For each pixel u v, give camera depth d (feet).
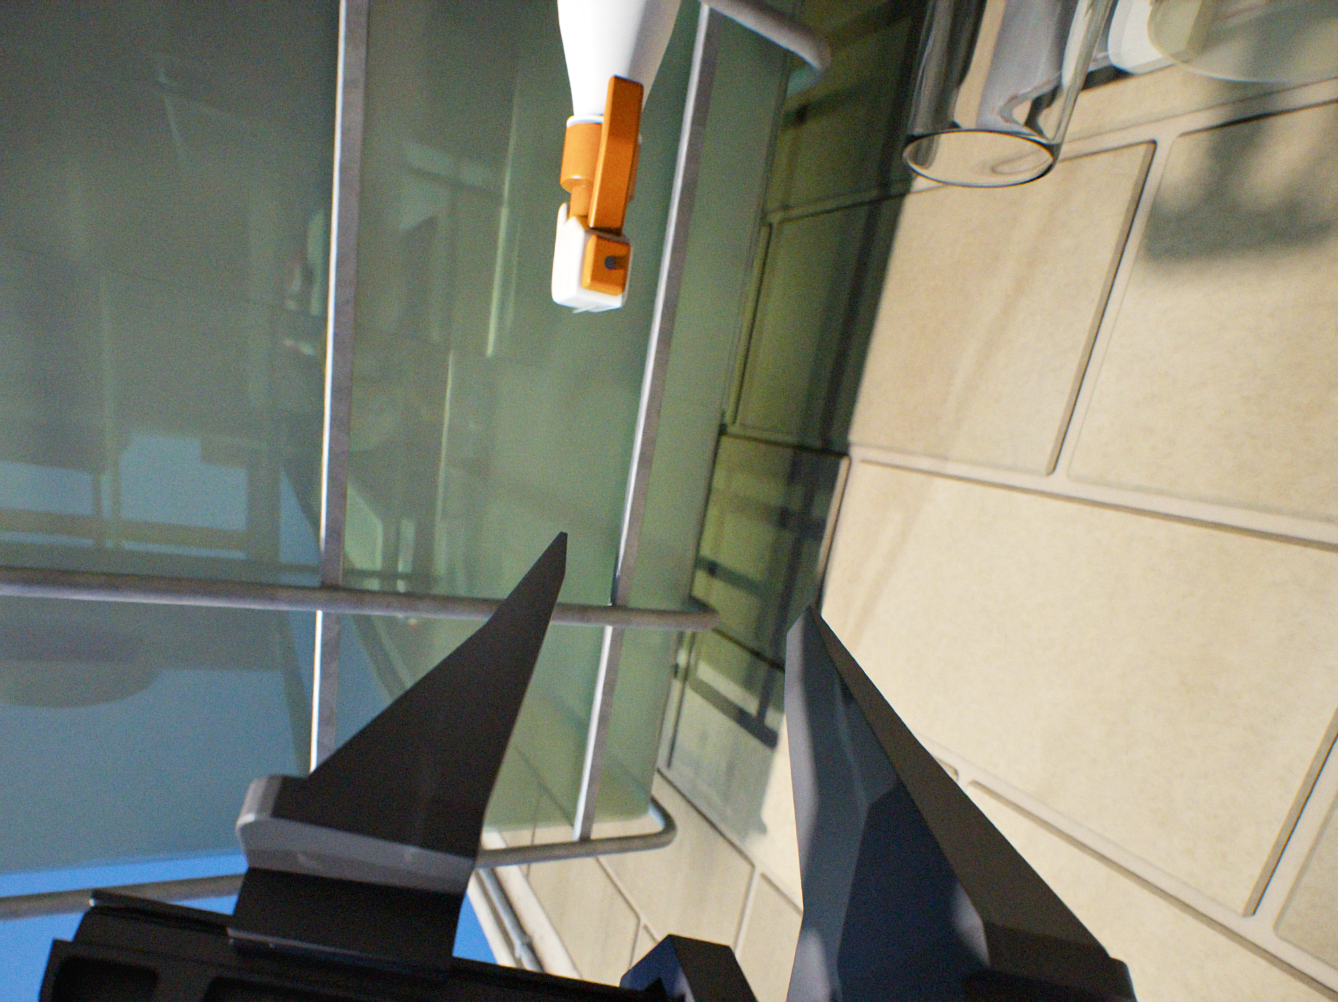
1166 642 1.510
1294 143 1.331
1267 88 1.371
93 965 0.322
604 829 3.761
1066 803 1.689
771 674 2.607
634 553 2.051
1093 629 1.637
